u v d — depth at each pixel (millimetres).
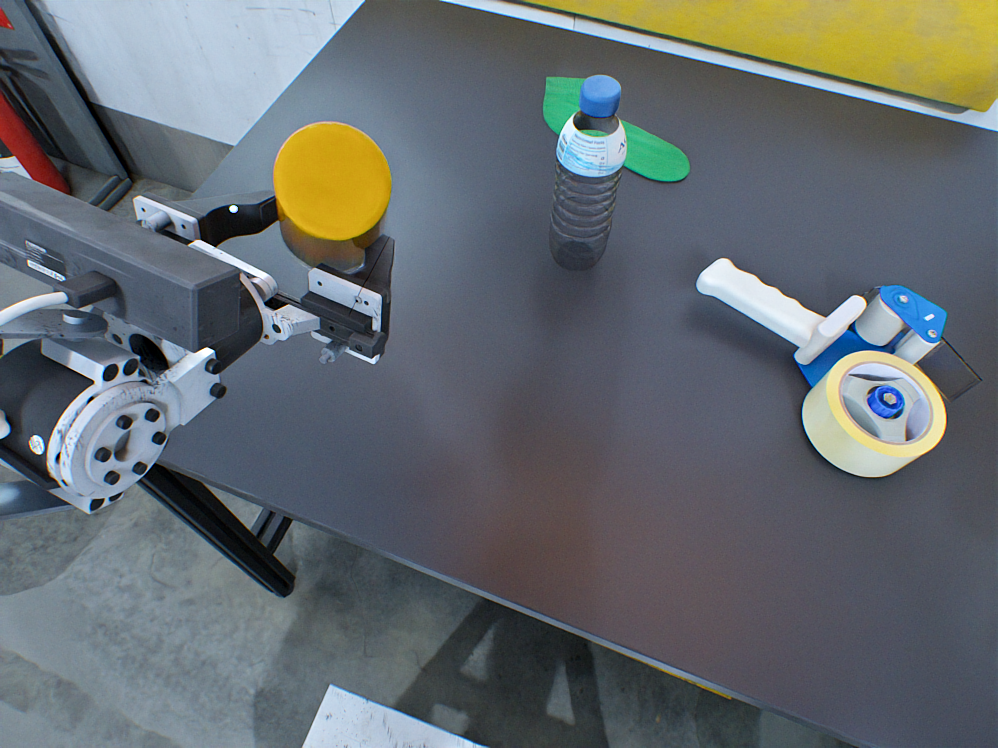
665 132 831
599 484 589
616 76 889
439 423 620
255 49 1356
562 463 599
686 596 540
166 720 1202
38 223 257
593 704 1221
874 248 734
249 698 1222
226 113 1555
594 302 693
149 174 1899
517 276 710
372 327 356
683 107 856
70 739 1185
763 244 736
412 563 557
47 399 261
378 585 1330
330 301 356
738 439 613
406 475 593
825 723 492
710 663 514
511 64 901
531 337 670
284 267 715
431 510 576
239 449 605
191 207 396
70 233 254
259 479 590
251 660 1256
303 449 605
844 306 619
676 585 544
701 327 677
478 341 667
